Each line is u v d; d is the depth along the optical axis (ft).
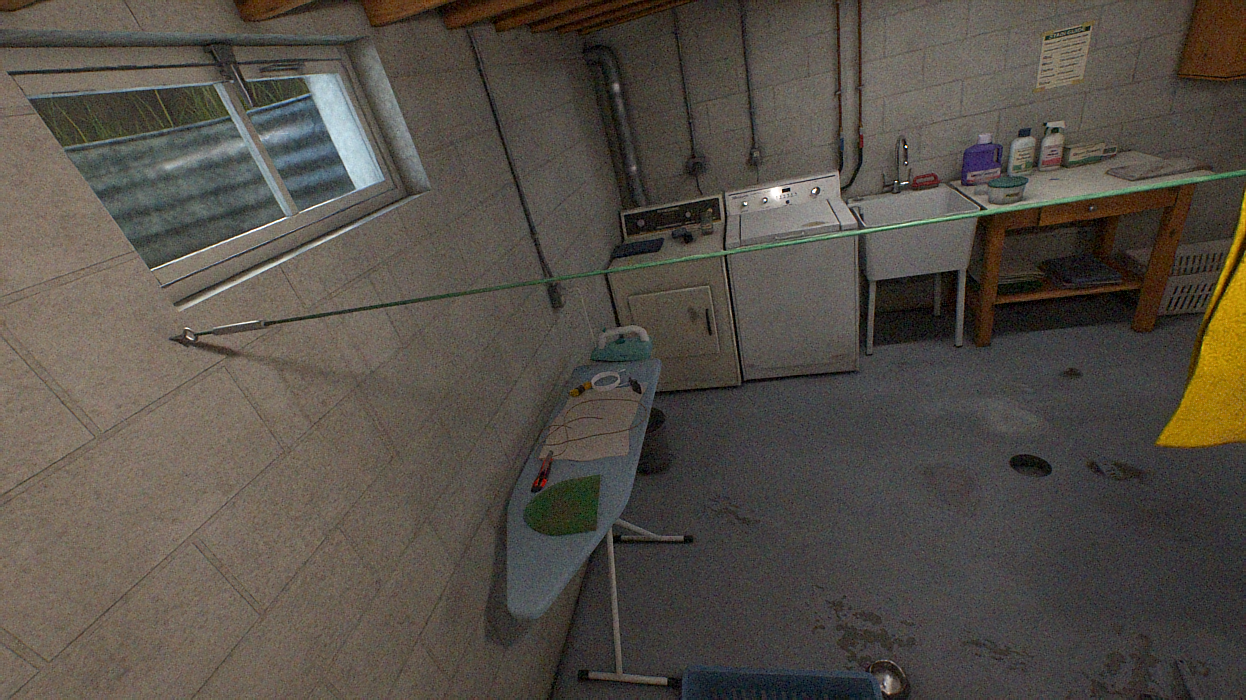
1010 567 6.180
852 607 6.208
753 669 5.055
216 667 2.689
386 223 4.249
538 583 4.065
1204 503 6.302
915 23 9.124
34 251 2.173
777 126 10.407
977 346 10.006
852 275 9.165
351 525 3.608
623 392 6.197
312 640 3.232
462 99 5.583
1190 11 8.349
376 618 3.740
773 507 7.795
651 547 7.681
